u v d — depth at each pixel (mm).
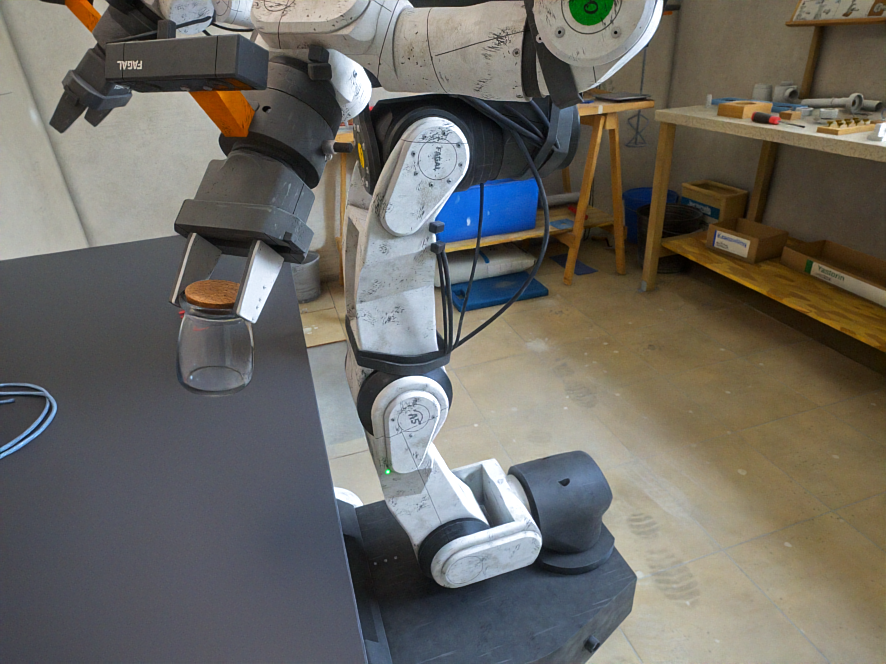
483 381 1979
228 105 412
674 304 2419
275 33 452
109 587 455
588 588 1037
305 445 601
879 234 2081
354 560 1098
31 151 2054
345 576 451
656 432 1678
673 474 1519
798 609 1154
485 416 1799
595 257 2957
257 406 671
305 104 452
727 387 1858
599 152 3030
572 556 1078
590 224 2624
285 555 473
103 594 449
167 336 851
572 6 363
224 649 402
